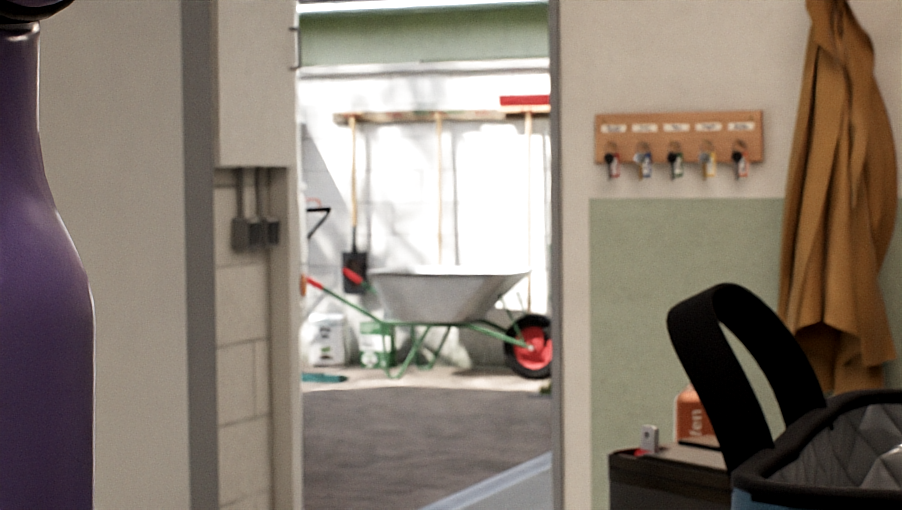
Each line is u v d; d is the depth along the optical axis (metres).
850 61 3.400
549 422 8.736
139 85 3.887
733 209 3.588
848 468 1.038
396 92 11.200
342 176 11.378
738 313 0.980
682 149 3.604
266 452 4.771
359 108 11.307
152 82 3.934
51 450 0.330
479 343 11.066
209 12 4.247
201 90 4.217
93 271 3.737
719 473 1.397
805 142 3.404
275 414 4.791
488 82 10.954
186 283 4.165
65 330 0.333
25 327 0.324
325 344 11.195
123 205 3.836
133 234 3.872
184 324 4.064
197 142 4.203
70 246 0.344
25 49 0.340
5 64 0.334
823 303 3.408
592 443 3.731
